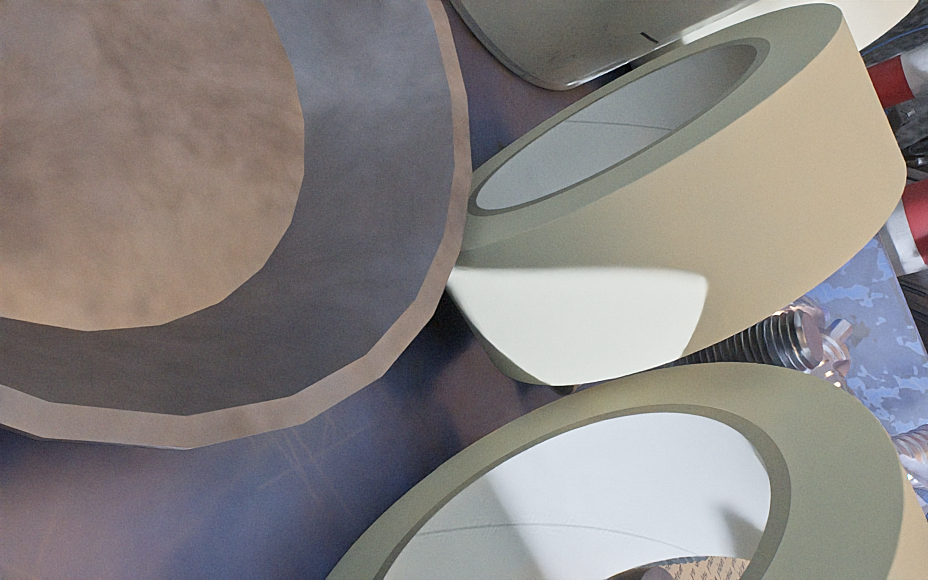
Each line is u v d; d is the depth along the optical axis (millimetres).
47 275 128
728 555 172
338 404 186
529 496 180
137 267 141
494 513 178
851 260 424
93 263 135
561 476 179
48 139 134
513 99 282
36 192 131
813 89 153
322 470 177
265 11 181
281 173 172
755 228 152
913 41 1777
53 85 138
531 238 159
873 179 162
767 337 254
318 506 174
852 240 159
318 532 172
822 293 439
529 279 165
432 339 216
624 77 244
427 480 189
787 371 153
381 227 166
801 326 249
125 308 137
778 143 150
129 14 153
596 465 177
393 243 162
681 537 177
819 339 258
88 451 140
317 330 143
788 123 150
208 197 156
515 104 282
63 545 133
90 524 137
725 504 163
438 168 171
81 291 132
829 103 155
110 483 142
